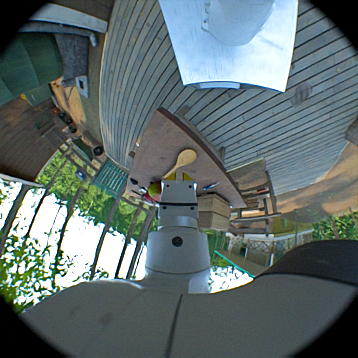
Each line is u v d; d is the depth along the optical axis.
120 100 0.674
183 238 0.069
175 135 0.199
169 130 0.190
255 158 0.875
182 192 0.147
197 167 0.278
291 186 0.831
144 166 0.375
